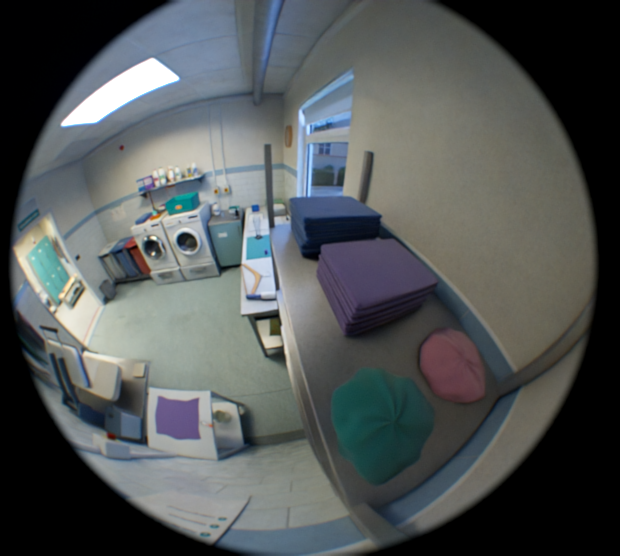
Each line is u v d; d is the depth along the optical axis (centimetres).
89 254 141.5
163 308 195.8
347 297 26.6
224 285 243.9
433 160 29.7
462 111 15.7
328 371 23.5
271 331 163.9
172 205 174.8
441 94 17.7
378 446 11.8
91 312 147.4
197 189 219.6
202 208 202.4
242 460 44.8
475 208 22.6
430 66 14.4
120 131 101.6
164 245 198.9
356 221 44.5
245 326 191.9
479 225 22.5
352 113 54.3
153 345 148.0
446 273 33.3
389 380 19.9
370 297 24.8
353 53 33.8
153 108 96.4
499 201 16.5
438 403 16.3
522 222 12.4
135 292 209.7
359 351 26.2
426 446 11.0
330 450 13.5
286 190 240.8
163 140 150.7
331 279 32.1
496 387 13.5
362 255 33.8
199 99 129.0
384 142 44.2
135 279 234.4
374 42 21.8
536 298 9.9
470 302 26.3
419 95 23.5
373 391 18.4
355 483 8.8
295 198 52.7
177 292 223.6
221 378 137.8
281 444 85.2
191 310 201.1
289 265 44.2
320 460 27.8
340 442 13.7
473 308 25.2
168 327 173.6
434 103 21.1
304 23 28.0
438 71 13.7
